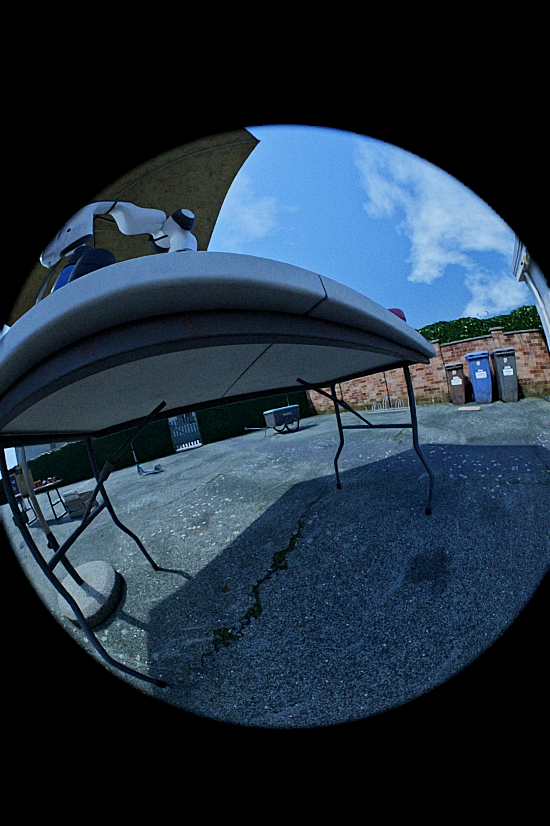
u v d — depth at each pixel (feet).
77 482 8.537
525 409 2.340
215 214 1.590
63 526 1.579
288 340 0.573
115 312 0.210
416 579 0.950
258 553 2.068
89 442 1.112
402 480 2.969
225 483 5.251
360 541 1.871
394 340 0.988
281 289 0.388
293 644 0.666
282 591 1.356
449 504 1.703
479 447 2.583
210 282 0.287
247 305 0.433
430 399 11.340
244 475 5.729
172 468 8.948
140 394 0.892
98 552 1.432
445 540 1.190
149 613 0.740
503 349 3.549
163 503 4.123
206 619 0.918
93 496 0.718
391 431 6.811
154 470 8.334
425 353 1.474
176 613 0.896
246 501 3.815
